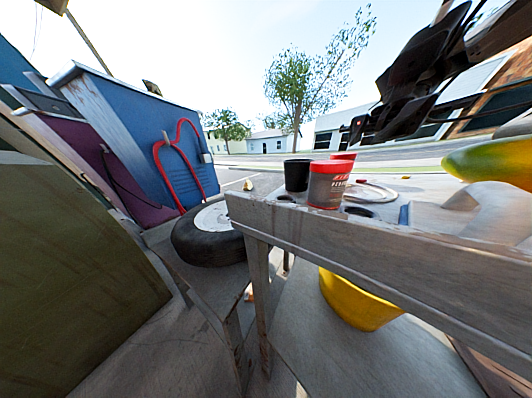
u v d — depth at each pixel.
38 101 0.963
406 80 0.268
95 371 0.655
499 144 0.240
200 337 0.659
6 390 0.533
